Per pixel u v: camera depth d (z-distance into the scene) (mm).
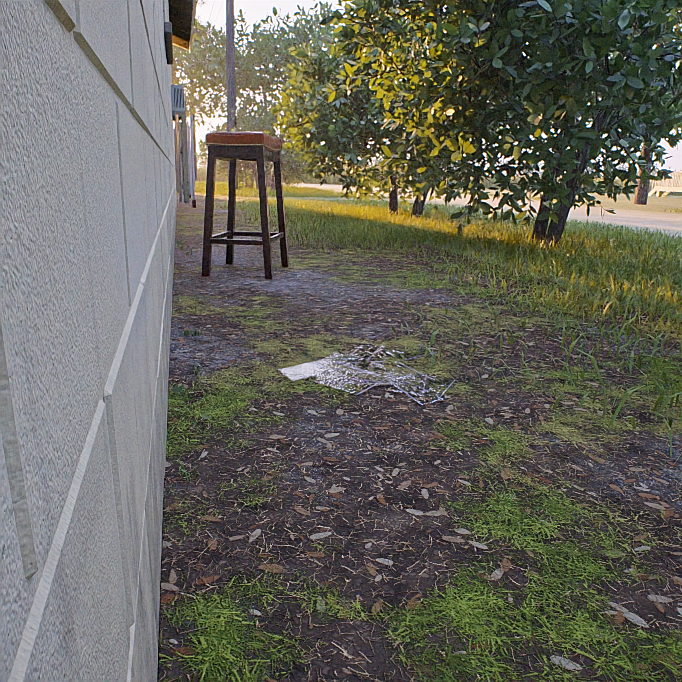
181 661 649
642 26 3061
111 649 324
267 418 1328
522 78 3464
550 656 674
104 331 372
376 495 1018
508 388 1564
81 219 303
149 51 1208
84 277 305
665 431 1312
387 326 2181
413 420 1340
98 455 324
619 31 2958
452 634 706
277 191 3379
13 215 178
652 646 689
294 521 934
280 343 1922
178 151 10860
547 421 1354
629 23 2899
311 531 909
